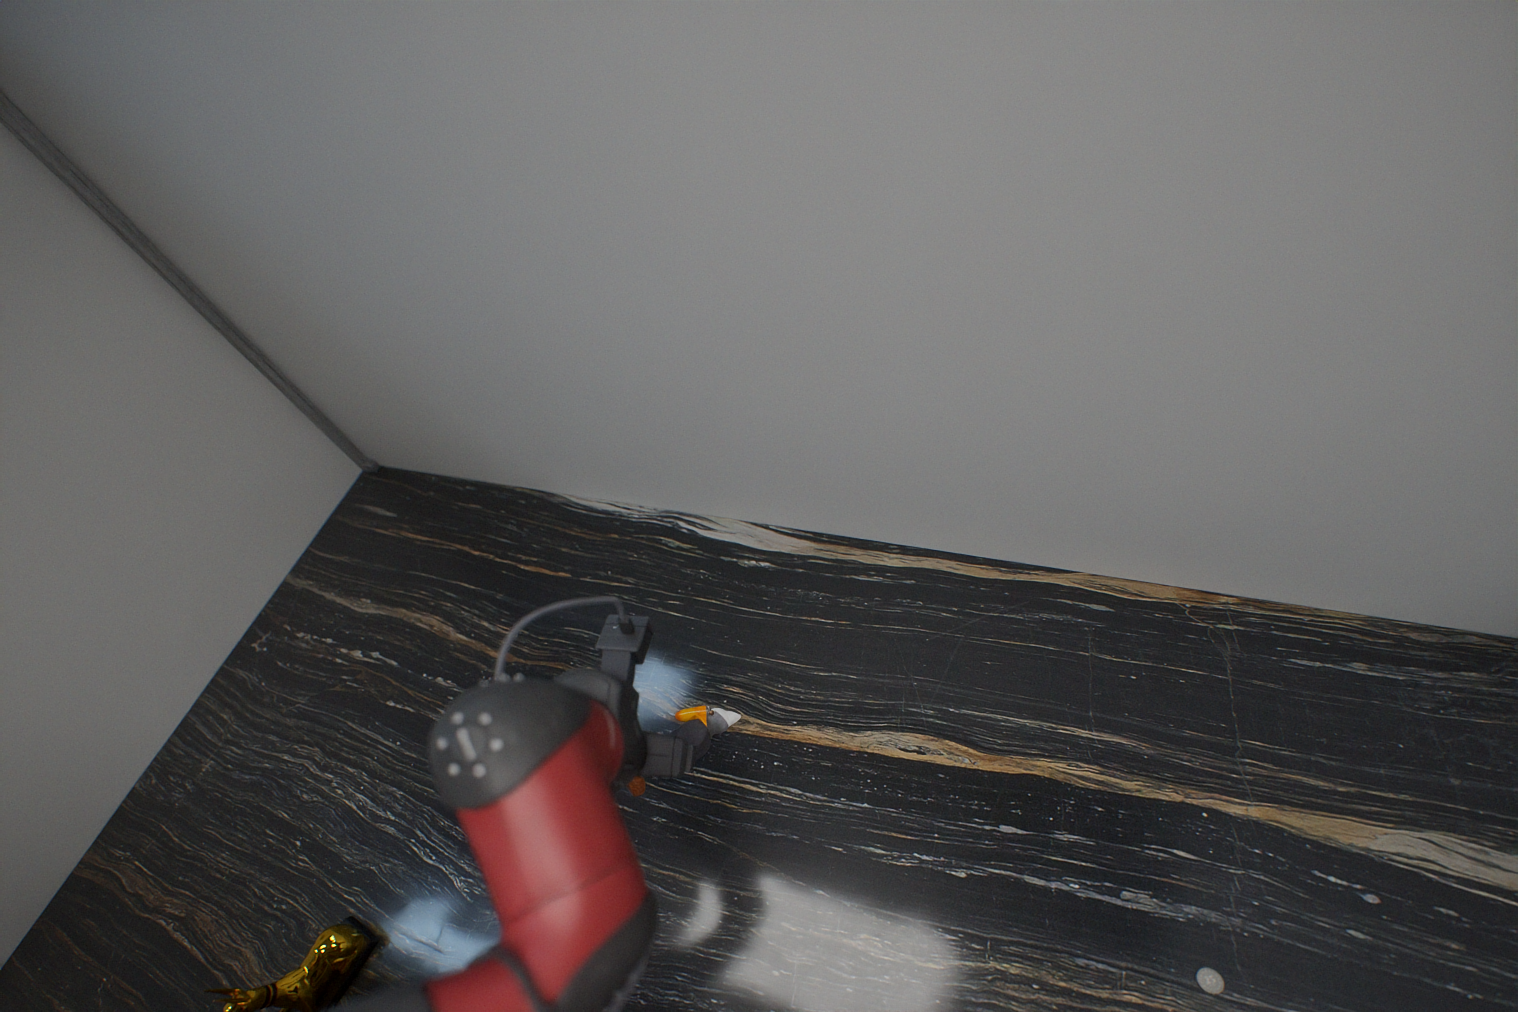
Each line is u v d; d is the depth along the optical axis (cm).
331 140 53.0
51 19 51.1
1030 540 71.0
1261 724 61.8
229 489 89.7
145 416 78.2
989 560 76.5
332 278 68.9
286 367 89.5
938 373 54.5
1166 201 37.9
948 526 73.6
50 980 75.4
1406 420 45.2
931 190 41.6
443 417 88.1
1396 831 55.5
